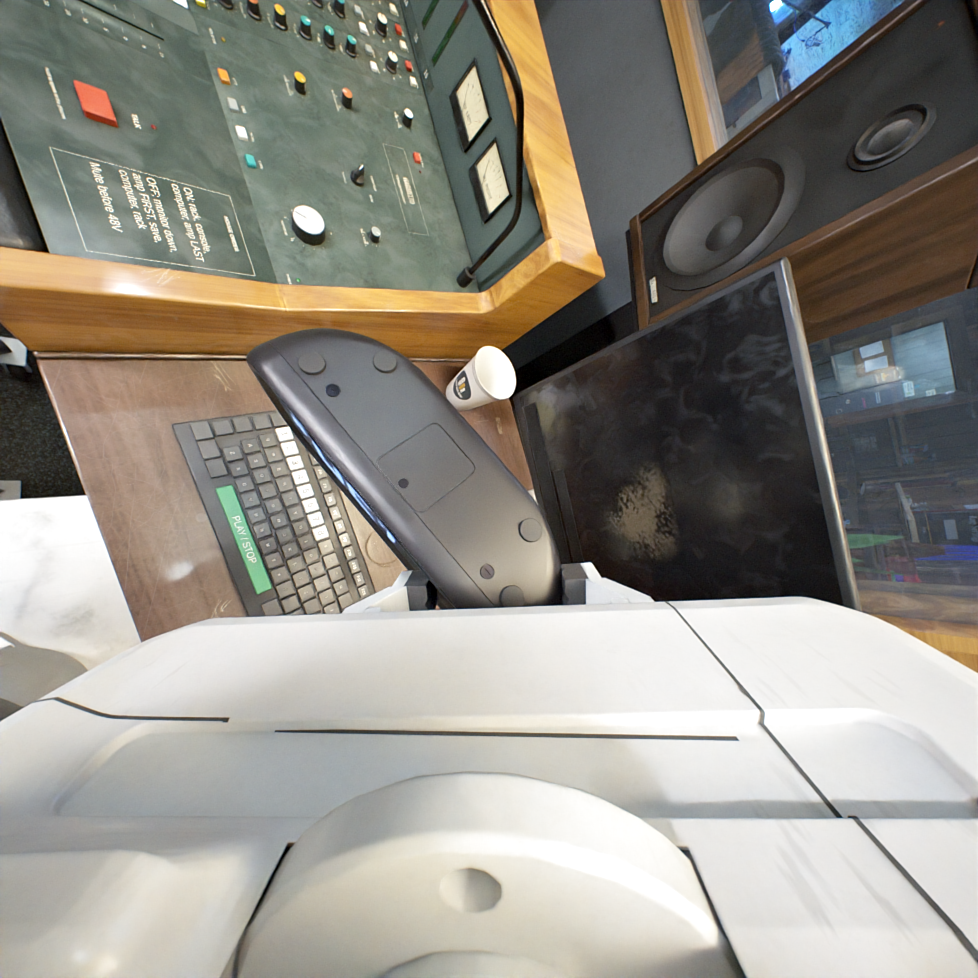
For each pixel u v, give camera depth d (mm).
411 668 74
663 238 493
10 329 270
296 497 399
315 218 367
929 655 67
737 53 1259
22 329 273
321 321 382
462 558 123
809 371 294
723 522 365
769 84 1231
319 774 55
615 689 64
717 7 1262
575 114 796
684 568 405
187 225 313
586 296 889
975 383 3755
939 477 3391
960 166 284
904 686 60
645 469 419
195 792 53
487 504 132
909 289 421
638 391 407
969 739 50
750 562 353
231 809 50
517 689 66
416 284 440
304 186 379
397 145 443
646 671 68
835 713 57
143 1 314
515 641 80
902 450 4121
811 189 366
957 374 3834
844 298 435
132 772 57
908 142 310
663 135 685
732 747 54
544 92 433
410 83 460
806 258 373
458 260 477
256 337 377
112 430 327
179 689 72
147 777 56
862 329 4265
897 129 315
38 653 354
